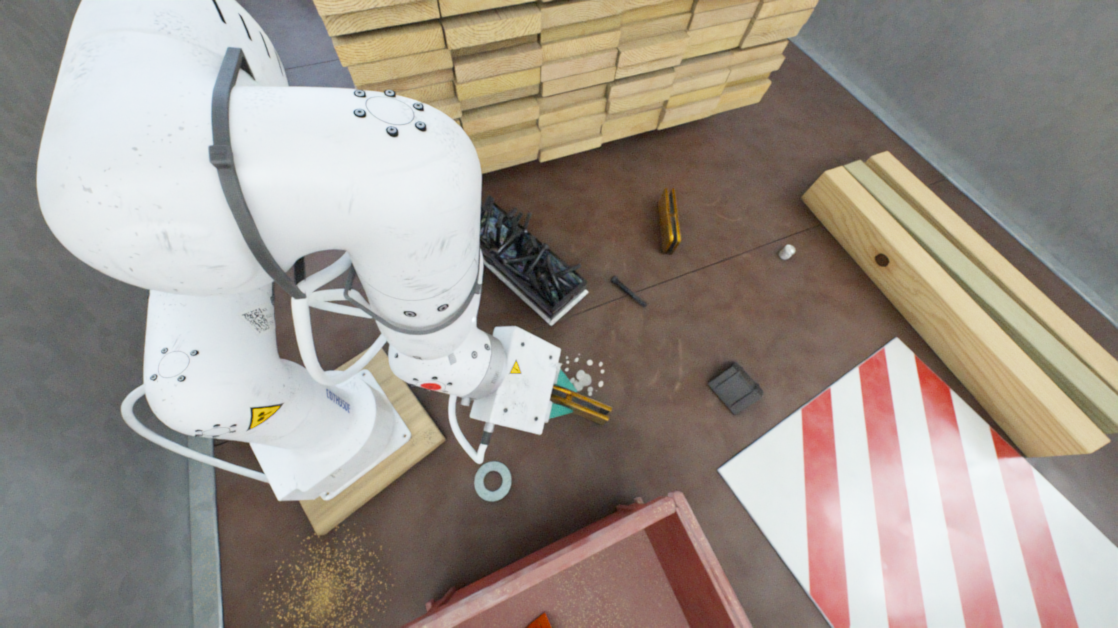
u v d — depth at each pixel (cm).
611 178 76.3
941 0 75.0
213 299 28.6
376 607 44.9
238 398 27.4
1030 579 49.1
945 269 62.7
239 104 13.7
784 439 55.3
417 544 47.8
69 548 34.6
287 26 92.8
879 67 87.7
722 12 57.8
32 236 41.3
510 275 53.0
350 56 42.9
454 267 21.2
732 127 84.8
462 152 17.3
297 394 33.1
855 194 68.0
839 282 68.1
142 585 39.4
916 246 63.5
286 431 34.0
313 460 42.7
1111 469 56.1
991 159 76.0
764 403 57.8
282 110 14.0
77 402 39.6
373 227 16.3
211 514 47.8
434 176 16.2
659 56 58.2
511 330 44.3
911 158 83.2
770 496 51.9
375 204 15.4
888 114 88.8
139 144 12.2
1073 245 70.0
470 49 48.8
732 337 62.4
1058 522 52.3
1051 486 54.3
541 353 47.2
